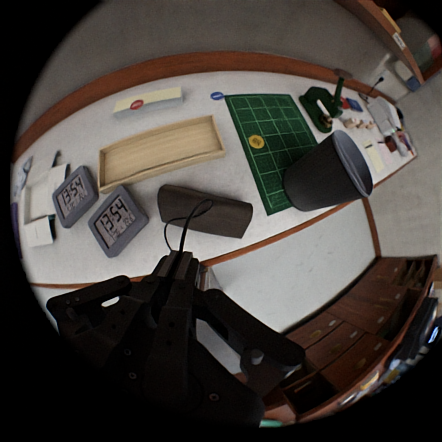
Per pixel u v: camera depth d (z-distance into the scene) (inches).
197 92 14.53
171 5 5.65
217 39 11.89
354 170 8.41
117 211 8.83
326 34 12.67
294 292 44.90
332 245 53.70
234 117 14.63
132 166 10.57
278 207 13.24
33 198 5.00
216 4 7.24
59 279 4.82
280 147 15.04
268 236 12.41
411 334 10.36
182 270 3.23
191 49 12.09
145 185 10.77
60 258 5.74
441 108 18.16
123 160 10.42
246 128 14.61
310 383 14.14
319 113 17.80
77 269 6.44
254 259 45.05
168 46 10.39
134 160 10.74
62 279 5.06
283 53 16.17
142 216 9.22
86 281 6.51
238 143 14.01
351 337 23.08
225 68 16.14
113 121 11.04
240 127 14.46
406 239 42.33
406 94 29.44
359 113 23.46
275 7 8.62
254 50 14.89
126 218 8.95
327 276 49.61
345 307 37.71
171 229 10.54
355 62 18.31
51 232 5.88
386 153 22.79
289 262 47.57
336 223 56.86
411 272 33.38
